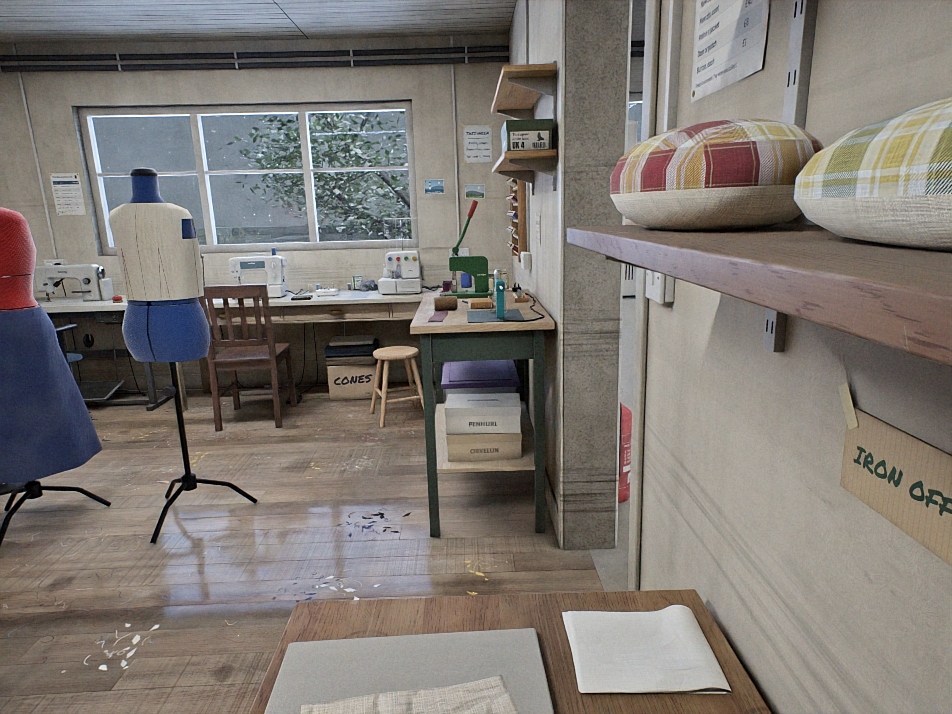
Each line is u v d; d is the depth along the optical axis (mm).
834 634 629
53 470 2656
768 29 722
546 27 2522
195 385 5004
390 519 2792
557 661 811
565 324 2291
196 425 4137
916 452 499
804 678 690
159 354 2622
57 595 2328
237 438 3871
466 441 2616
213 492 3128
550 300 2642
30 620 2192
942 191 262
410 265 4360
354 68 4495
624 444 2813
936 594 490
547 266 2705
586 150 2153
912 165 278
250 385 5008
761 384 760
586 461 2415
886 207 297
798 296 248
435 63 4457
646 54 1143
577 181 2176
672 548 1122
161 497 3095
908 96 503
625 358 3298
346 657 813
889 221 299
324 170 4728
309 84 4516
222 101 4537
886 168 294
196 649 2007
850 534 595
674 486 1098
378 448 3629
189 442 3831
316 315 4287
